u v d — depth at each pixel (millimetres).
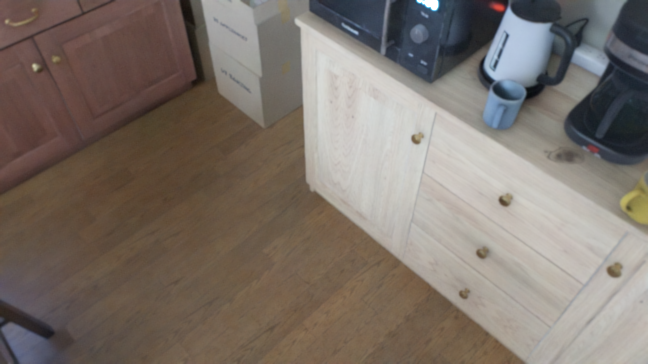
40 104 2116
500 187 1382
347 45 1531
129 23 2186
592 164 1244
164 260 2070
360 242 2123
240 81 2434
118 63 2257
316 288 1994
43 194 2276
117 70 2273
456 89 1411
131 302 1958
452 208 1584
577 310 1425
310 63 1714
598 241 1240
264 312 1933
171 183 2314
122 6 2120
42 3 1892
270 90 2391
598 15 1429
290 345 1855
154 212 2216
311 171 2137
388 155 1679
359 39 1513
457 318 1918
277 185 2307
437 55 1331
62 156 2382
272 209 2226
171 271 2040
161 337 1873
